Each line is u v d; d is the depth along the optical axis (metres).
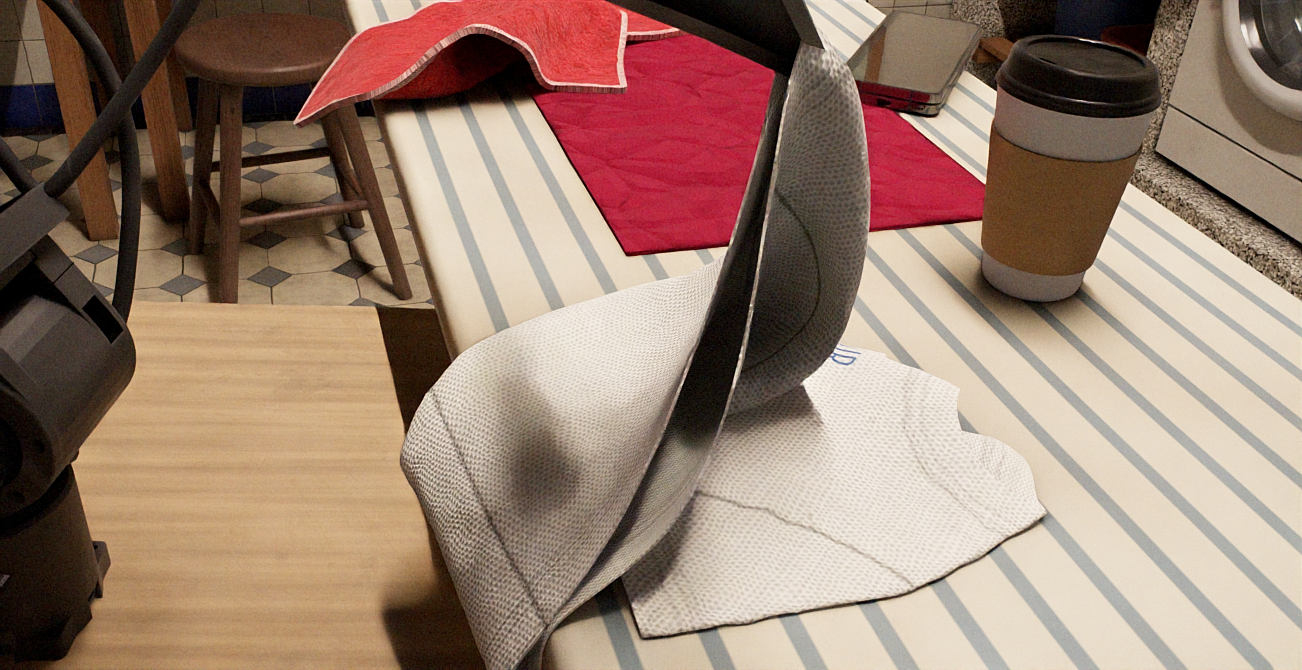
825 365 0.462
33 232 0.402
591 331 0.469
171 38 0.415
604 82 0.727
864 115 0.718
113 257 2.275
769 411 0.445
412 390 0.604
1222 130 2.322
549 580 0.370
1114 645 0.366
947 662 0.356
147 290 2.183
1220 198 2.362
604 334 0.466
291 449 0.559
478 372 0.457
